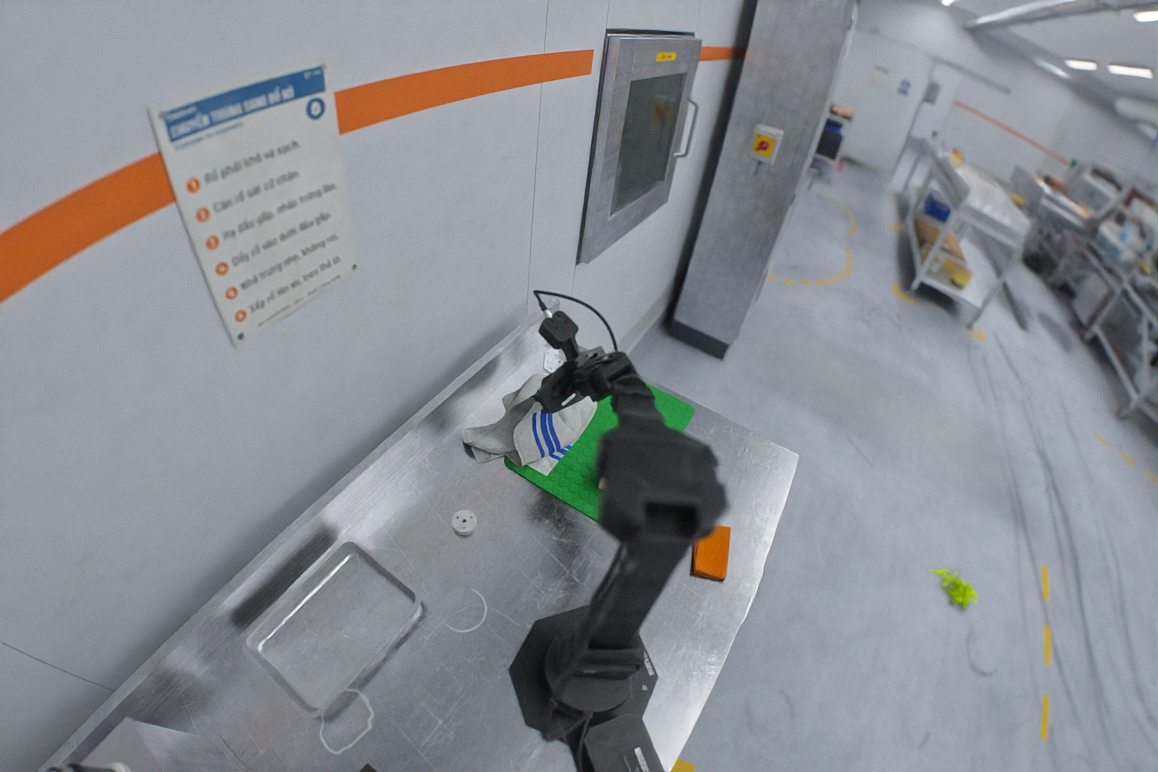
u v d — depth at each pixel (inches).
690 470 14.30
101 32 9.02
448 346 36.86
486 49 24.58
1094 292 132.58
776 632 58.20
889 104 206.14
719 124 75.08
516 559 29.17
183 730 18.38
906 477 78.92
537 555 29.48
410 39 20.02
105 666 17.78
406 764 19.78
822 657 55.23
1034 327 132.45
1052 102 232.89
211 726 19.02
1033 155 269.13
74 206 11.15
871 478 78.47
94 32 8.82
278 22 14.27
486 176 30.90
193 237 15.91
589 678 21.37
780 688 52.39
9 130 7.98
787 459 36.39
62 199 10.64
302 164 18.82
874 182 223.17
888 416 90.69
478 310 38.24
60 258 11.40
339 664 23.12
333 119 18.94
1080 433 91.85
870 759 44.01
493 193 32.51
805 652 55.90
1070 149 241.95
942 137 317.24
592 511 31.98
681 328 100.09
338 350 26.69
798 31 54.46
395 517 30.45
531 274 43.10
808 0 50.72
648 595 15.19
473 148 28.36
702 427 38.27
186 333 17.57
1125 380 99.83
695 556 29.70
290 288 21.56
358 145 21.07
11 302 10.24
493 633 25.63
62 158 10.05
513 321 44.36
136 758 11.75
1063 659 48.85
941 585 62.03
